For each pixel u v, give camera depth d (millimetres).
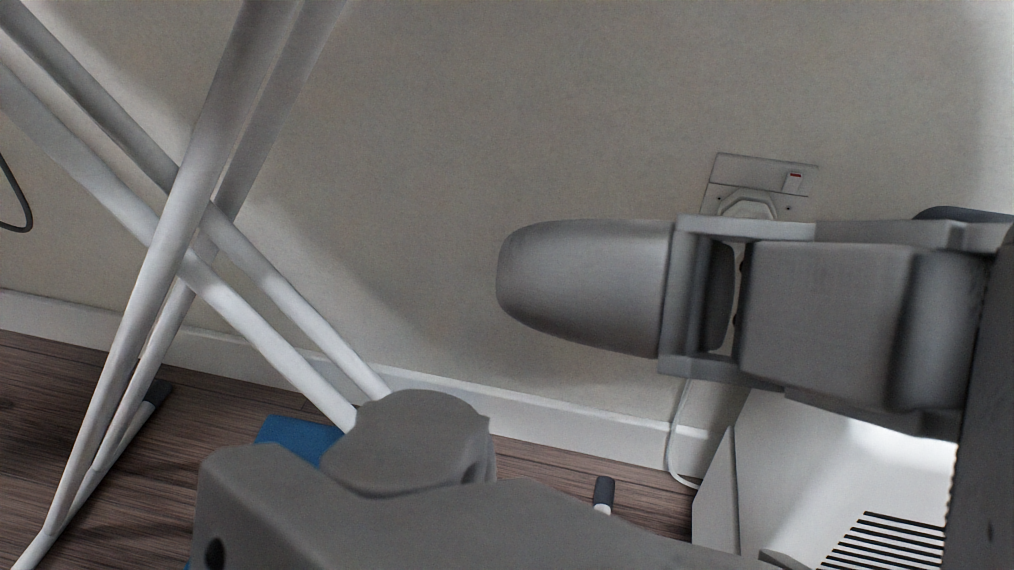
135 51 645
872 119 521
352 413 500
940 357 77
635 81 545
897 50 483
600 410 843
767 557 113
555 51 544
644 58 531
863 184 559
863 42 485
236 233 455
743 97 533
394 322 830
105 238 854
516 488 50
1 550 788
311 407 953
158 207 790
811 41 493
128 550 791
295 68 373
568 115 581
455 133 621
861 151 540
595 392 829
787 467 495
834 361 79
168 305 561
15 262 941
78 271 919
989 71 478
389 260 757
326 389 485
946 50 475
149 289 396
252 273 465
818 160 554
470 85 584
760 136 552
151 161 417
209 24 605
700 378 101
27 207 796
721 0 488
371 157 663
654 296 101
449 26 552
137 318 421
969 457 56
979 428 55
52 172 793
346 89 617
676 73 533
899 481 395
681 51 520
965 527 55
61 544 795
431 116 615
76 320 981
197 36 616
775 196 576
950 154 524
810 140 544
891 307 74
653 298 101
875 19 473
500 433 916
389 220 715
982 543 50
